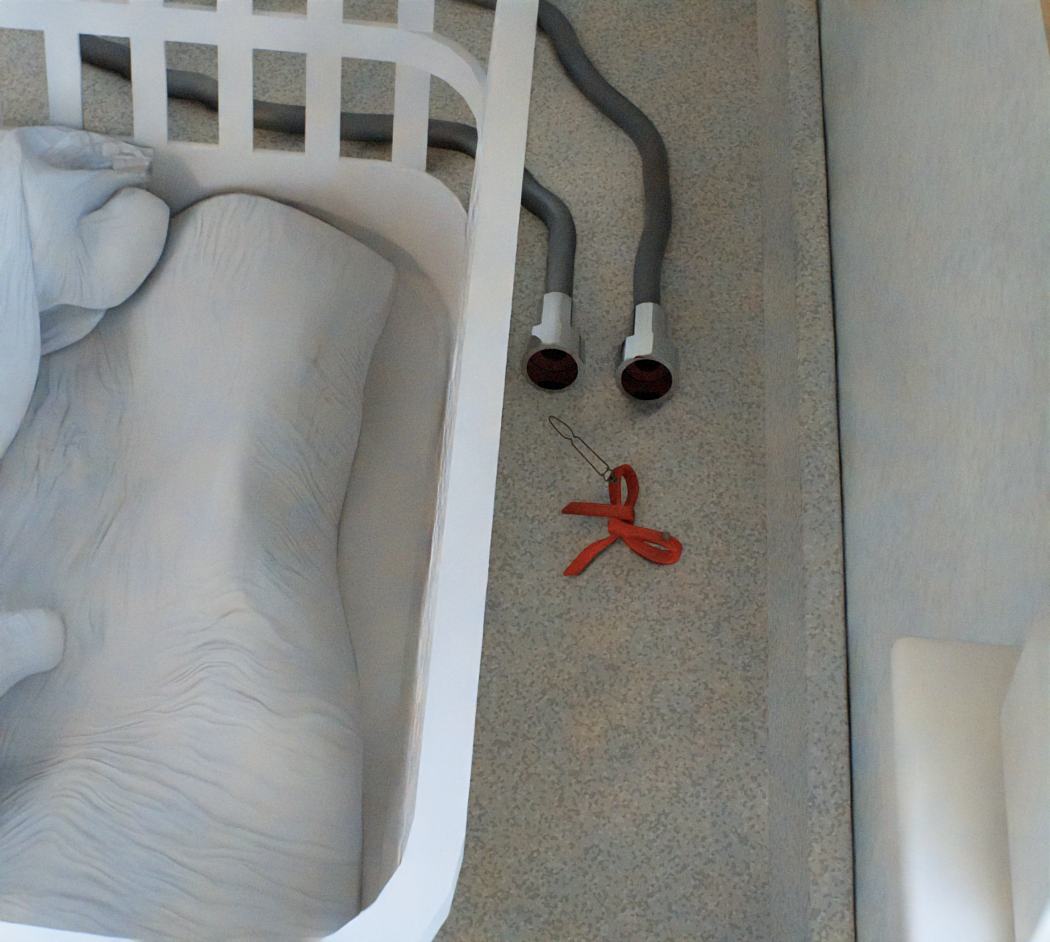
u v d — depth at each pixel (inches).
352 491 42.25
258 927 35.41
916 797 21.64
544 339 43.50
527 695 39.84
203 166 44.67
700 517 42.74
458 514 28.78
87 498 40.76
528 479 42.99
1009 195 26.59
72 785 35.44
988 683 22.57
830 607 36.50
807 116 44.26
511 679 40.03
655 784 38.86
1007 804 21.45
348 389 41.11
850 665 35.80
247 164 44.58
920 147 33.11
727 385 44.97
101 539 39.96
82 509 40.60
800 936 33.45
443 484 34.71
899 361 33.59
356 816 37.02
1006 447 25.75
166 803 36.17
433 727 26.69
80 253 42.20
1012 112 26.72
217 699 36.33
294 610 37.41
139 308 43.26
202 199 44.54
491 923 36.87
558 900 37.25
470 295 31.27
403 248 45.68
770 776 38.75
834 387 39.65
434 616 28.13
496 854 37.72
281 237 43.10
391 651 40.00
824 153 43.65
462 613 27.79
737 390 44.90
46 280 41.39
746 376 45.17
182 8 42.18
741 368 45.29
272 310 40.57
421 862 25.51
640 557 42.01
